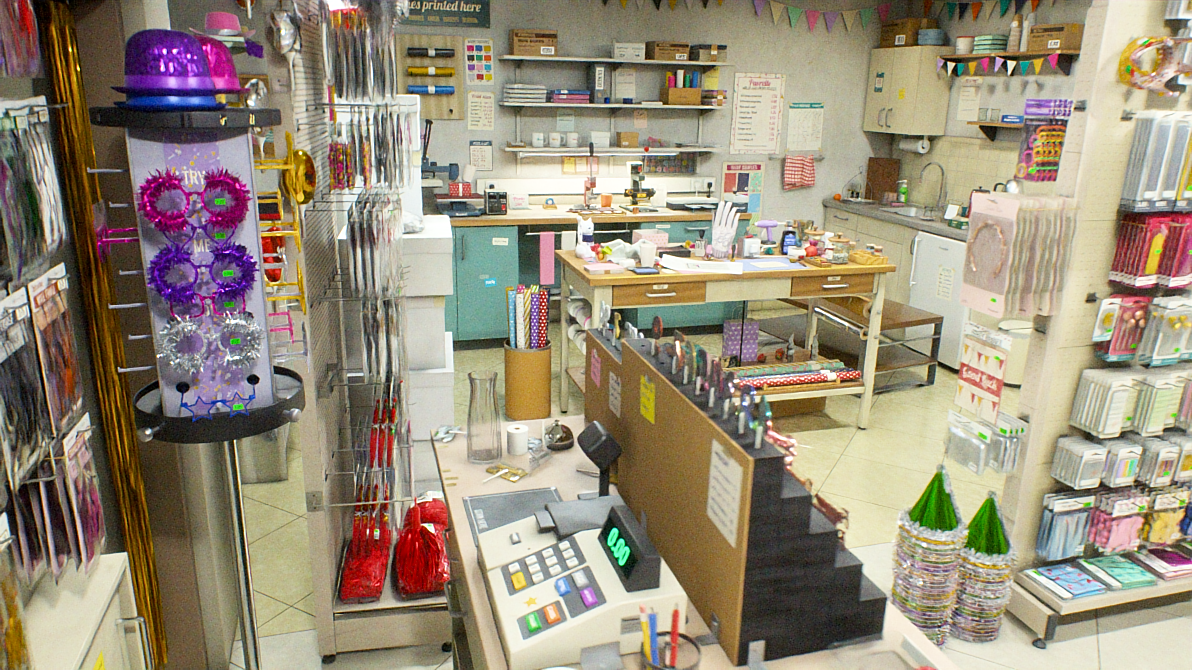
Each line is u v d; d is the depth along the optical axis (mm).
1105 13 2299
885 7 6362
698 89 5912
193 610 2372
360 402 3099
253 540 3222
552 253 5560
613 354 1886
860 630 1275
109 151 1994
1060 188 2481
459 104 5671
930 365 5133
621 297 3806
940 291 5393
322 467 2399
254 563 3069
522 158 5911
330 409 2797
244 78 5265
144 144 1528
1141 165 2346
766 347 5807
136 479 2142
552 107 5870
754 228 6573
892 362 5018
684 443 1363
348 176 2182
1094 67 2343
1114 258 2532
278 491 3612
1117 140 2429
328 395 2350
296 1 2209
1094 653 2672
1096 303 2582
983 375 2556
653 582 1244
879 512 3545
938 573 2574
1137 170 2363
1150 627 2810
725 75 6164
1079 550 2768
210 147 1572
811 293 4086
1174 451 2621
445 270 3012
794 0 6153
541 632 1204
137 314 2112
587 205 5639
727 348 4619
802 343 5360
